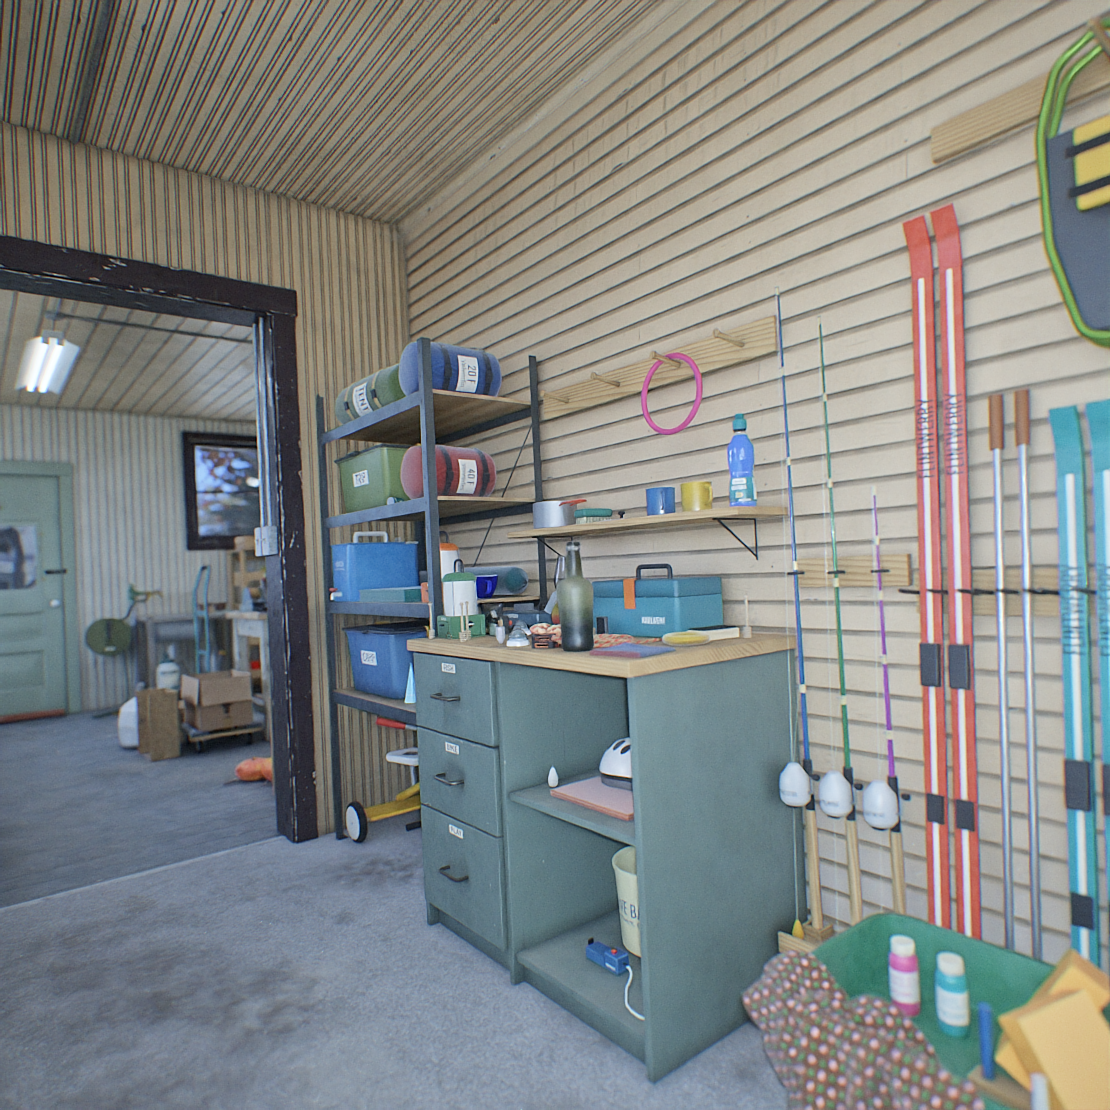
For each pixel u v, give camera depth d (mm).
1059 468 1397
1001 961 1325
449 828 2112
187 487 7054
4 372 5363
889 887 1712
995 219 1495
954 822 1520
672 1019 1565
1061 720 1432
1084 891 1345
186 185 2862
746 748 1746
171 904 2496
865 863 1752
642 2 2116
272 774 3724
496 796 1923
